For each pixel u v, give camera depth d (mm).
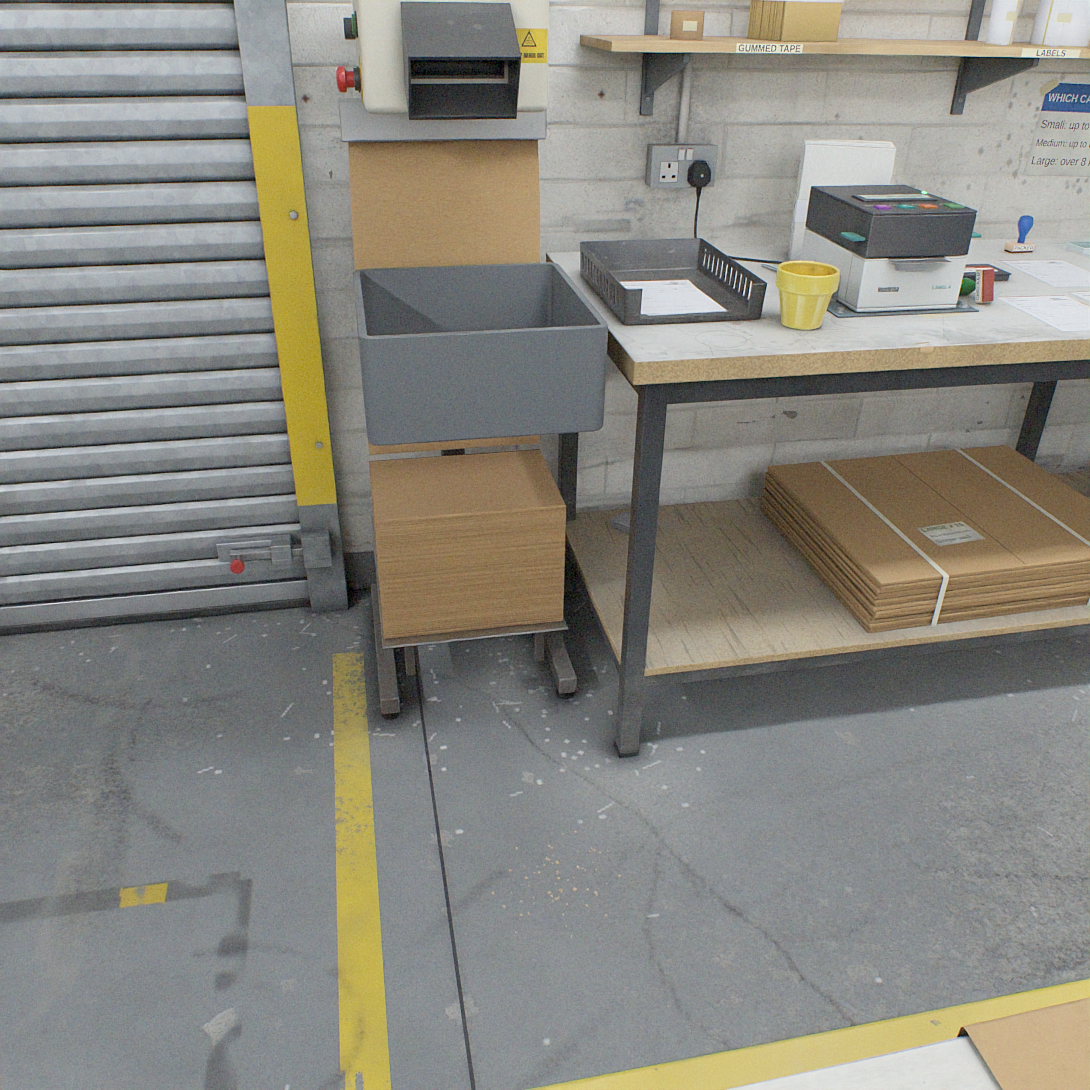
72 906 1609
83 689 2102
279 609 2383
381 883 1664
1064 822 1808
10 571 2188
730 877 1687
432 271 1758
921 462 2377
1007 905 1641
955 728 2037
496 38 1446
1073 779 1908
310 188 1964
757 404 2426
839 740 2000
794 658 1905
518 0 1487
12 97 1739
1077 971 1530
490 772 1904
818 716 2065
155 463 2128
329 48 1844
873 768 1929
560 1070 1380
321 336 2121
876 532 2067
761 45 1746
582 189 2073
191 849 1721
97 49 1728
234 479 2185
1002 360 1616
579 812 1815
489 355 1454
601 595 2061
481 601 1997
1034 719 2065
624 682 1850
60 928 1571
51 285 1901
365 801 1829
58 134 1775
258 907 1616
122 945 1546
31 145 1781
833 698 2118
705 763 1935
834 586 2064
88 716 2026
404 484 1991
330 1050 1400
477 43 1435
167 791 1843
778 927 1598
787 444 2502
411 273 1752
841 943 1572
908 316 1714
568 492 2304
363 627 2323
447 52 1418
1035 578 1986
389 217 1839
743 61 2006
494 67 1512
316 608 2367
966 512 2153
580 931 1586
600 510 2489
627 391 2335
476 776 1893
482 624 2028
